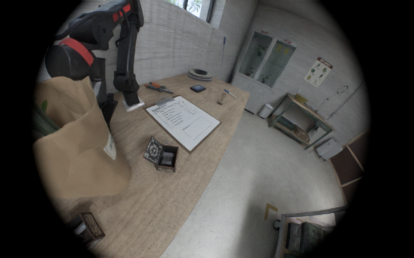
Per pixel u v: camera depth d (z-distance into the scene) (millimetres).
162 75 651
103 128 94
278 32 1328
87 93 95
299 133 1754
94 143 75
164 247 113
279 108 2167
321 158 1671
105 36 120
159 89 491
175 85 612
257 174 1138
